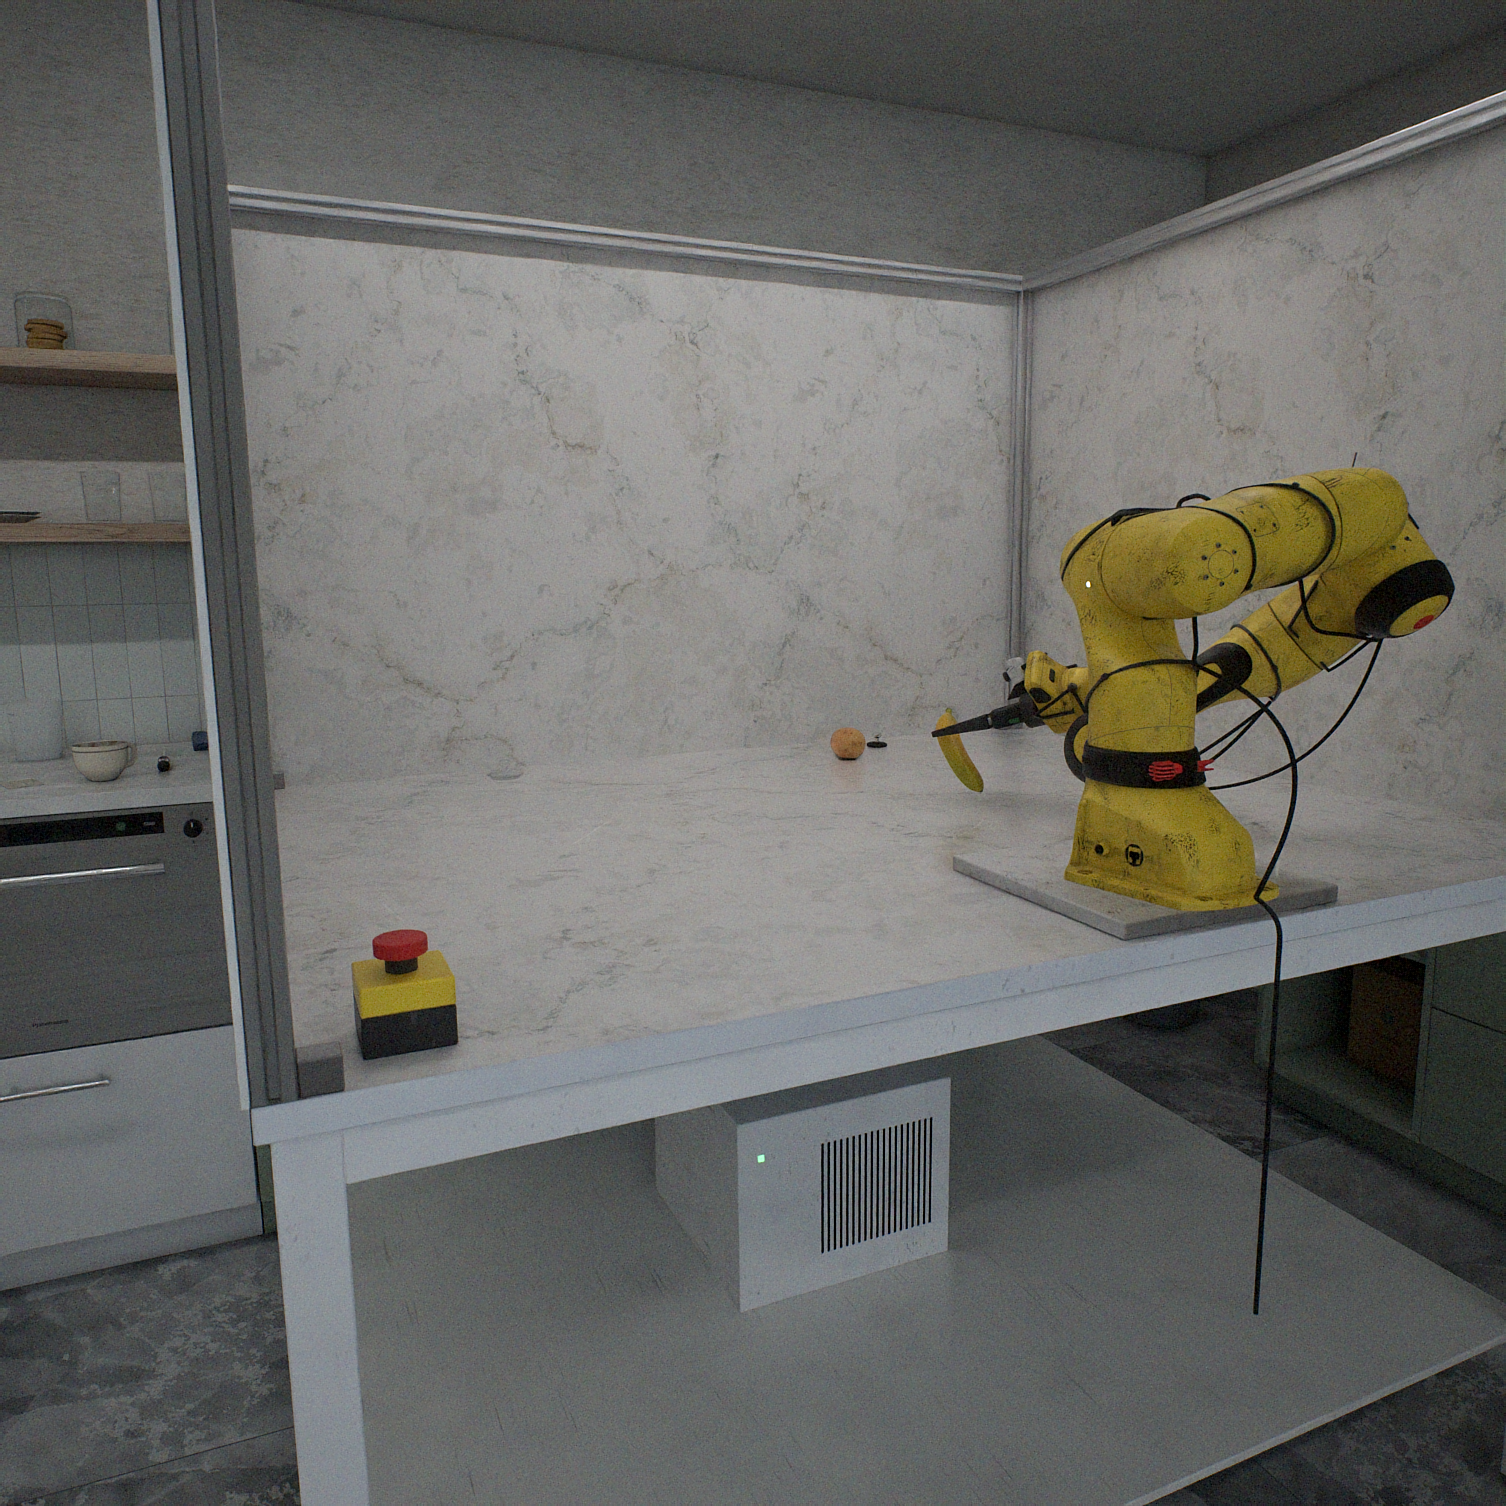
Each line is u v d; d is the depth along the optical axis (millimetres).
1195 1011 3108
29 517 2189
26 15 2192
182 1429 1675
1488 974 2107
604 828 1557
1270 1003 2616
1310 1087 2502
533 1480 1280
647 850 1431
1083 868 1218
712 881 1285
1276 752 1865
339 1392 809
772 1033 905
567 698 2077
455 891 1257
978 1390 1413
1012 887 1218
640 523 2089
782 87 2804
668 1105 886
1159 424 2047
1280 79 2798
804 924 1126
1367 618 1278
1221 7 2433
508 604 2010
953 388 2323
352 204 1794
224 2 2318
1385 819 1556
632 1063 858
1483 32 2556
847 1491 1260
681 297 2063
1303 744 1815
